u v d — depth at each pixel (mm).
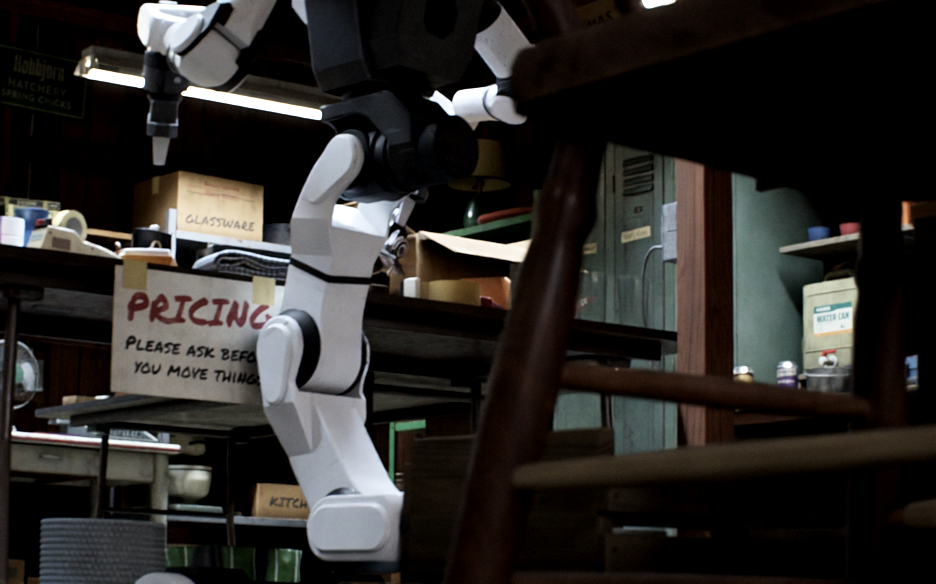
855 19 961
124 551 3845
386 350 4575
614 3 7205
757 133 1177
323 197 3594
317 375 3616
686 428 4260
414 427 8053
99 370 8361
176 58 3461
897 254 1327
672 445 6870
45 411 6177
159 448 7639
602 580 1183
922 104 1103
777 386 1273
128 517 8054
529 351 1129
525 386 1126
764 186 4354
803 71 1043
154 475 7669
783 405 1272
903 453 913
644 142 1204
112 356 3524
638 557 1800
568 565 1813
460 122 3515
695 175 4315
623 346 4374
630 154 7186
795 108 1119
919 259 1561
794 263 6919
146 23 3610
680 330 4305
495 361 1141
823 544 1955
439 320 4077
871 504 1329
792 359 6860
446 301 4066
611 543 1781
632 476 1048
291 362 3589
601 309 7228
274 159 9012
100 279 3619
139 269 3576
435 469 1978
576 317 7332
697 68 1047
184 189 8125
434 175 3498
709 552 1856
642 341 4376
